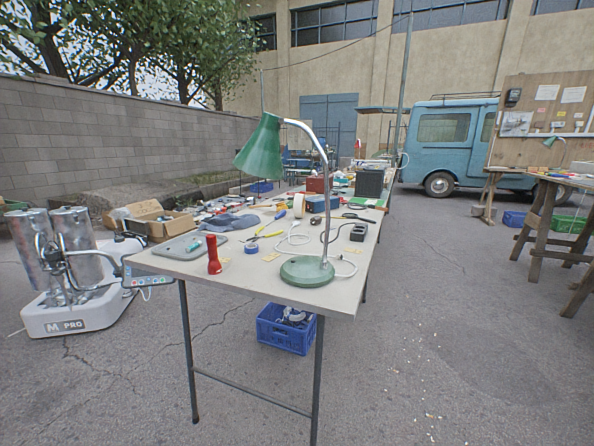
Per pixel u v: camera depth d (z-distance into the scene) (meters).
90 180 4.672
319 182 1.721
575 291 1.543
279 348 1.352
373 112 5.944
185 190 4.652
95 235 2.992
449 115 5.747
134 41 5.586
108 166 4.931
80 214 1.345
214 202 4.665
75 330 1.427
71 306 1.320
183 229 2.844
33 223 1.288
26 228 1.278
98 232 3.094
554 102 3.072
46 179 4.086
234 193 5.438
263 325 1.354
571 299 1.567
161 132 5.917
